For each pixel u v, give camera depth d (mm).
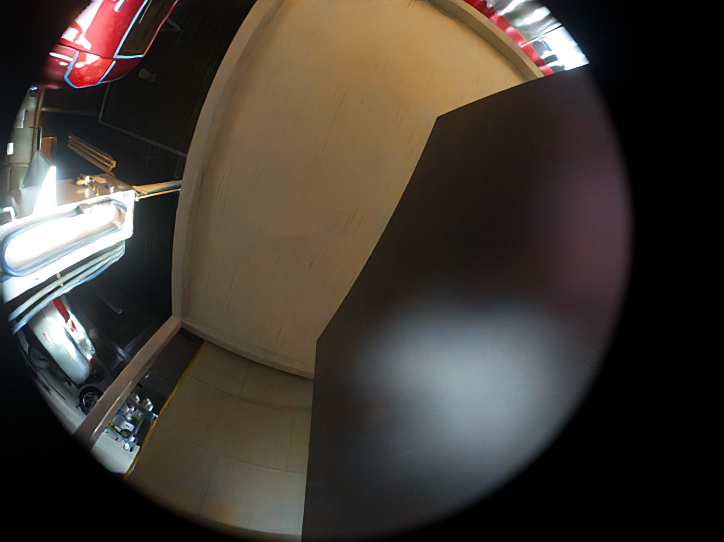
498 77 287
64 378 803
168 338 460
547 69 926
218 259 490
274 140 390
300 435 421
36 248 505
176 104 4820
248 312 543
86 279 990
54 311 874
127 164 5493
